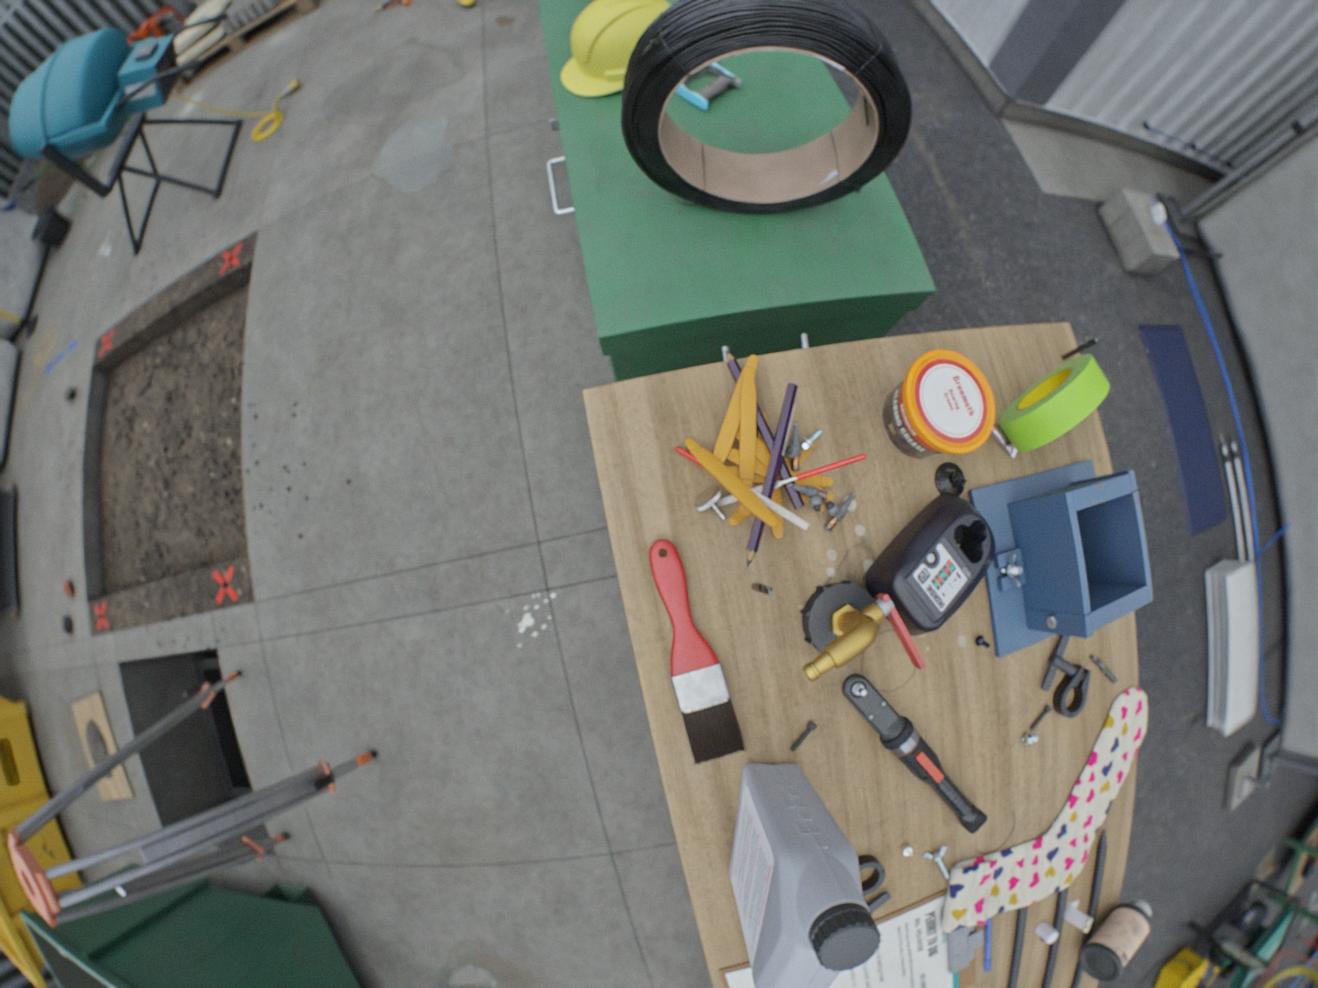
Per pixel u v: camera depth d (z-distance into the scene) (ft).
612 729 4.393
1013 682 1.594
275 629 4.469
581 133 2.679
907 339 1.702
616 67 2.502
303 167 4.976
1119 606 1.257
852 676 1.526
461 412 4.641
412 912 4.201
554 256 4.774
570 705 4.413
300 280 4.805
